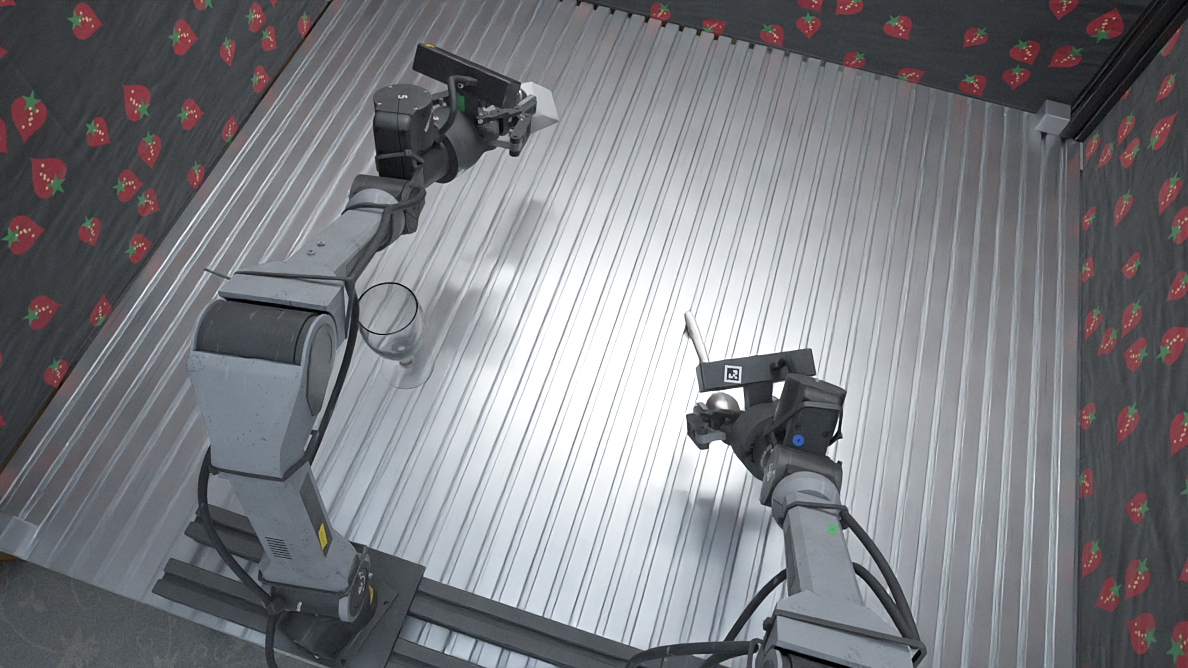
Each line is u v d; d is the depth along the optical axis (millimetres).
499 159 1209
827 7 1253
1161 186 1006
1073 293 1135
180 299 1069
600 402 1023
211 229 1127
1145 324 954
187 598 849
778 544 945
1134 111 1133
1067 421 1038
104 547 910
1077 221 1198
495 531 940
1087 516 958
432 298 1088
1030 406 1059
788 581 548
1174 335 890
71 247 960
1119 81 1174
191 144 1120
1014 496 986
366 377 1026
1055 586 935
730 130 1255
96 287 1020
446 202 1165
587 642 846
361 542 926
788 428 728
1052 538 971
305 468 601
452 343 1055
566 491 965
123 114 980
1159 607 785
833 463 680
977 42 1225
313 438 590
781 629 457
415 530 935
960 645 898
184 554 910
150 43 989
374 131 771
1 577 1581
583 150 1223
